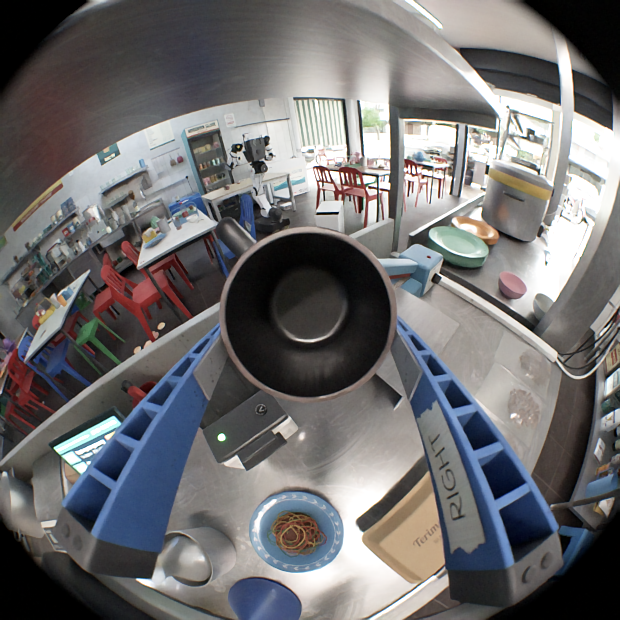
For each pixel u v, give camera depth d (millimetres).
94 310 1532
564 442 469
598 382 439
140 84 56
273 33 51
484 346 356
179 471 53
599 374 462
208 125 2434
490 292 522
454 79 96
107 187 2196
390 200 521
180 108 137
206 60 64
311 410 340
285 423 265
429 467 51
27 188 56
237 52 65
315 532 181
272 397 276
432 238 670
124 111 78
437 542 108
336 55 88
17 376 934
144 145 2340
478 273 593
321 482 249
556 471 381
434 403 56
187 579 88
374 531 154
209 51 54
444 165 2848
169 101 106
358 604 82
